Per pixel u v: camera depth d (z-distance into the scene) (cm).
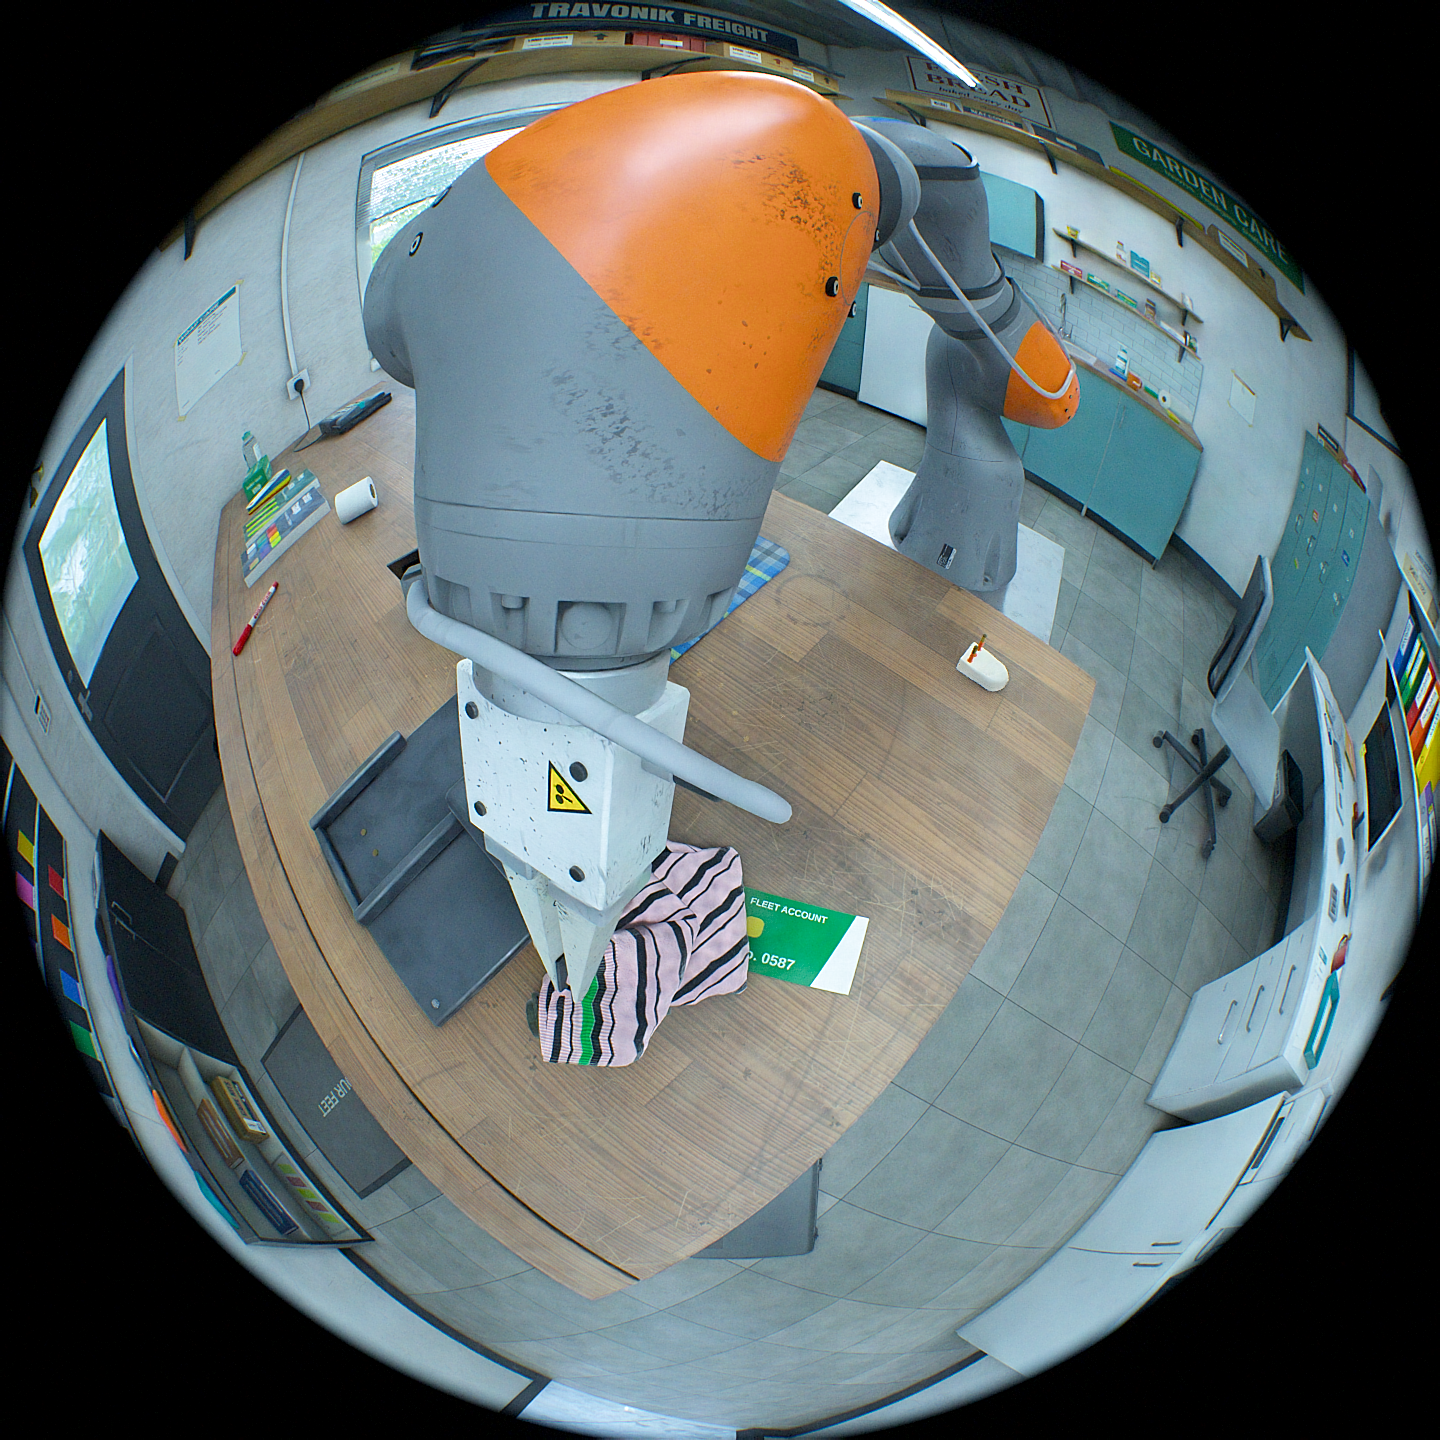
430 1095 24.4
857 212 7.4
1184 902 108.1
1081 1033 93.3
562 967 25.2
